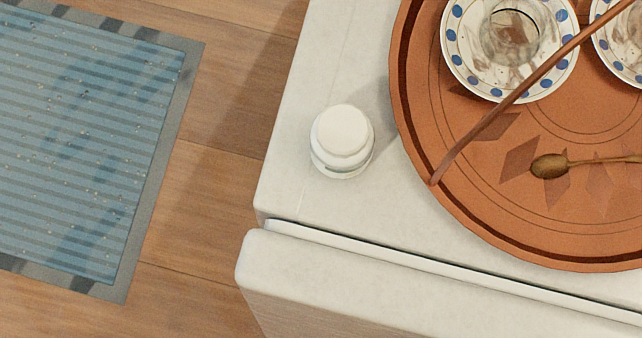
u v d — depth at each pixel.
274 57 2.080
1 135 2.051
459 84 1.183
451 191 1.165
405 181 1.170
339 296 1.156
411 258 1.174
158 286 2.015
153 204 2.035
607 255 1.154
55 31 2.082
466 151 1.172
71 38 2.079
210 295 2.012
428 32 1.192
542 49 1.181
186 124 2.061
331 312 1.174
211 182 2.044
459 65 1.168
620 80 1.183
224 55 2.081
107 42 2.078
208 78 2.074
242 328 2.003
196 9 2.095
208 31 2.088
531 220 1.160
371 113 1.182
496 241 1.138
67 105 2.060
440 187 1.149
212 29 2.089
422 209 1.166
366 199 1.167
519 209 1.162
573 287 1.153
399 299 1.155
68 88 2.065
